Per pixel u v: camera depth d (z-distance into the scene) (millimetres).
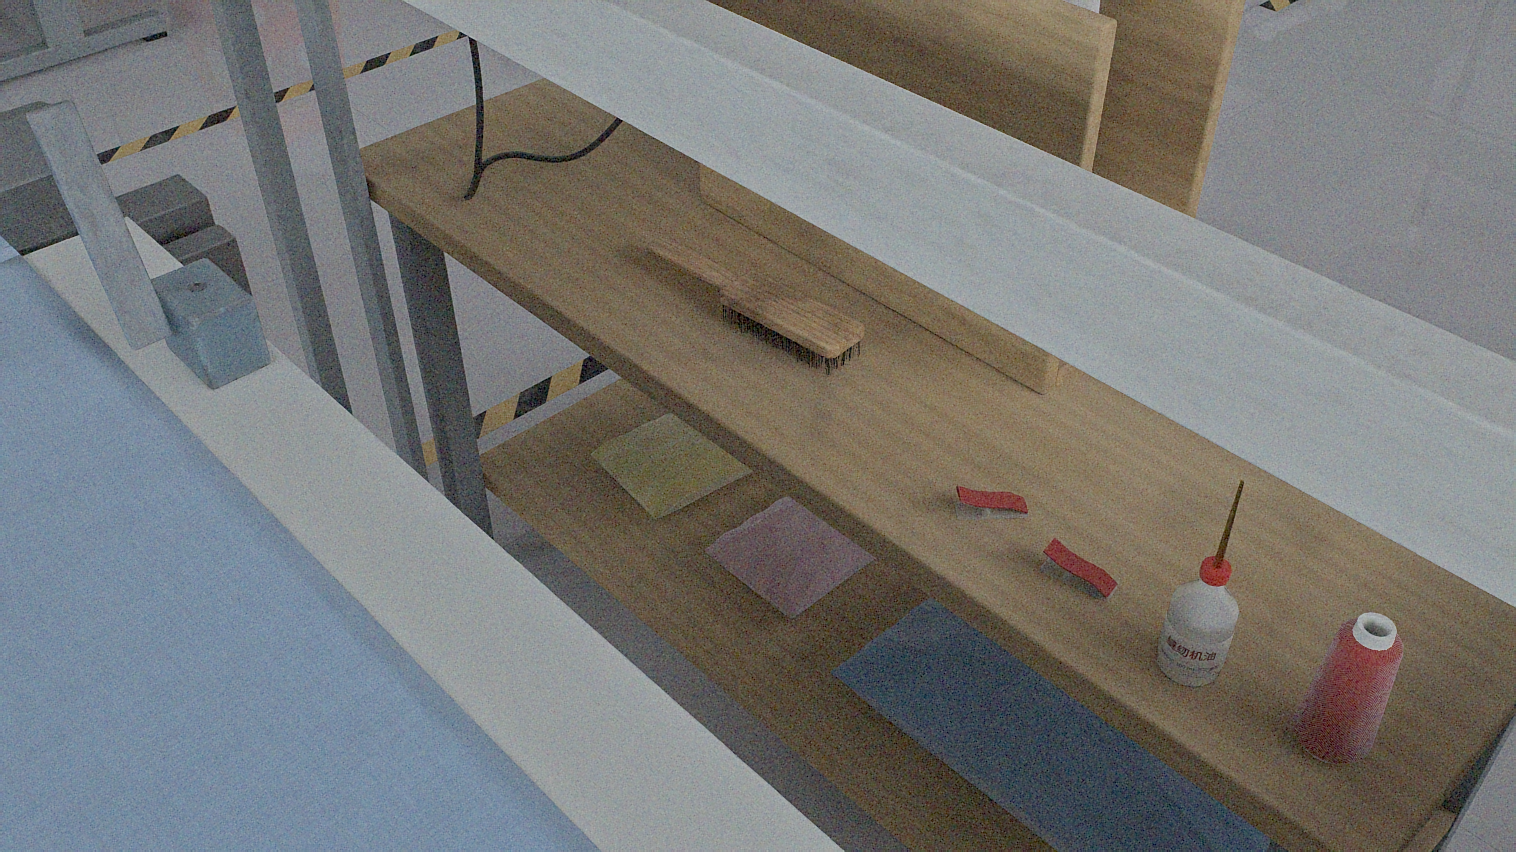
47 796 602
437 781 608
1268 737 908
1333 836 851
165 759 617
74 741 625
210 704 640
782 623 1597
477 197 1432
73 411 803
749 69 805
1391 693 935
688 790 604
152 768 613
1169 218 679
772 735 1673
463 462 1756
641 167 1478
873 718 1493
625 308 1280
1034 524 1061
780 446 1131
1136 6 1150
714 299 1291
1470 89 2963
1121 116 1210
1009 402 1174
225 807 598
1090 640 972
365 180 1455
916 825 1391
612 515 1735
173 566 708
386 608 686
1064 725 1337
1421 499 599
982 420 1155
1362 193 2636
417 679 651
